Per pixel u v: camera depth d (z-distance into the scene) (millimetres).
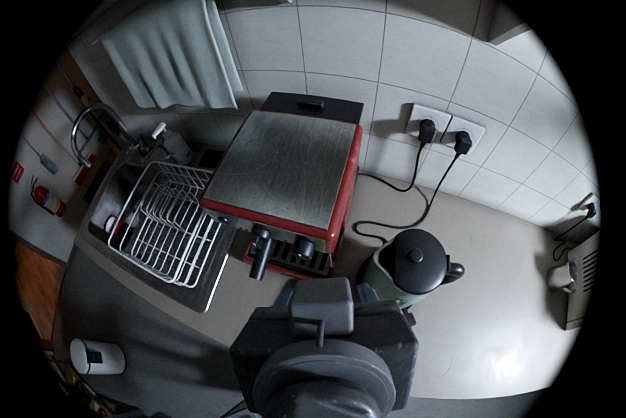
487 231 555
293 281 559
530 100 259
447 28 243
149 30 304
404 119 458
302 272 526
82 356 871
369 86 417
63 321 1380
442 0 202
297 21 326
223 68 390
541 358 356
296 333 111
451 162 470
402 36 294
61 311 1426
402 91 398
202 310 540
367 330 113
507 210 557
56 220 1421
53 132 1160
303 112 409
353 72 399
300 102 408
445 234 568
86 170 1636
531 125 301
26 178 960
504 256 517
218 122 658
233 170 344
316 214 301
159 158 783
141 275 592
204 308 542
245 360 104
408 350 95
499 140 383
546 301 429
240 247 607
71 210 1605
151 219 652
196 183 716
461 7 195
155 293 570
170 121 708
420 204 612
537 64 189
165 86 466
